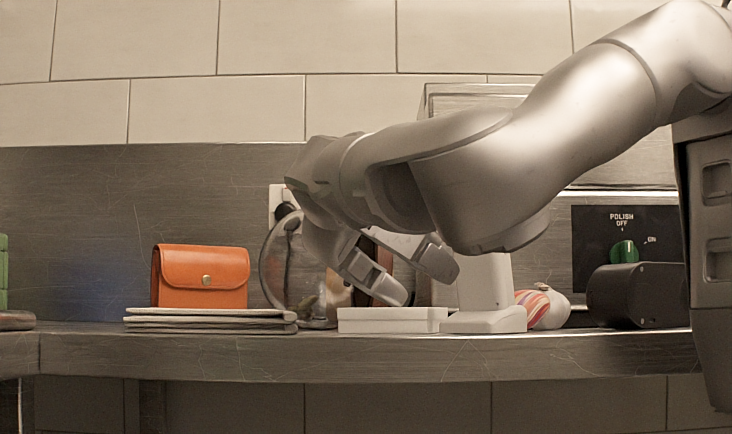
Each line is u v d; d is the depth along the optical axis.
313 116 1.498
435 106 1.019
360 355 0.762
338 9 1.518
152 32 1.517
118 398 1.448
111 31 1.518
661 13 0.534
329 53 1.510
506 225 0.463
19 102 1.506
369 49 1.510
